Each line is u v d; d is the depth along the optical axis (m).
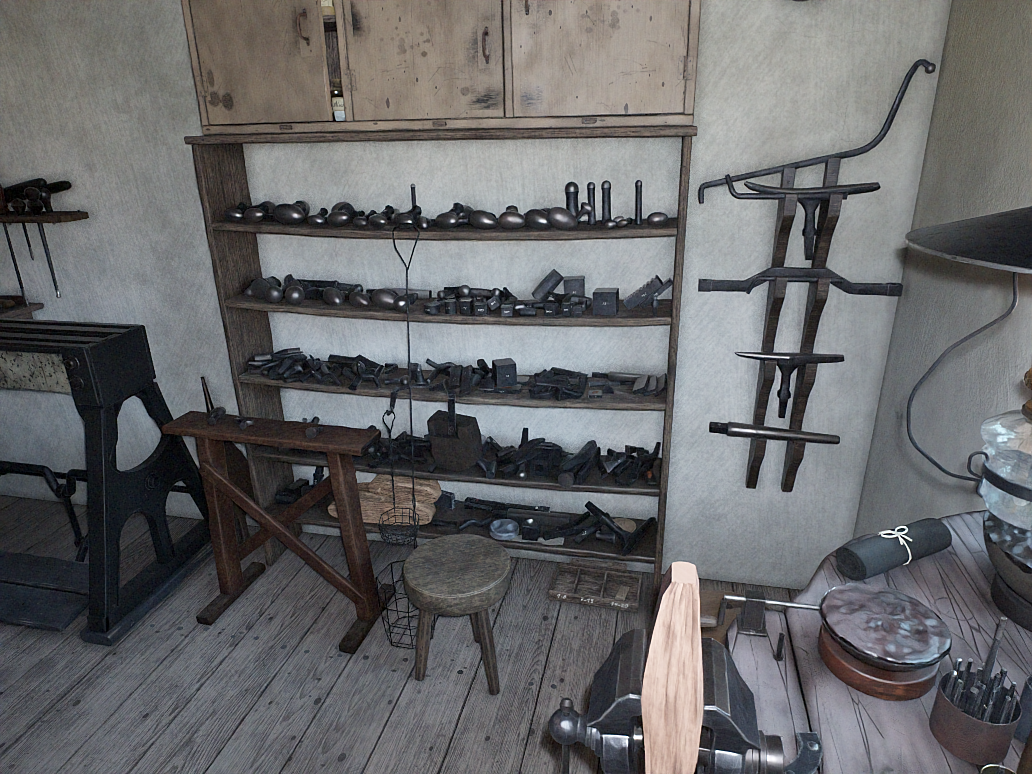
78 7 2.324
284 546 2.807
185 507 3.056
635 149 2.102
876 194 2.001
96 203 2.589
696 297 2.225
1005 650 1.016
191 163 2.443
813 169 2.014
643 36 1.746
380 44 1.912
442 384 2.289
